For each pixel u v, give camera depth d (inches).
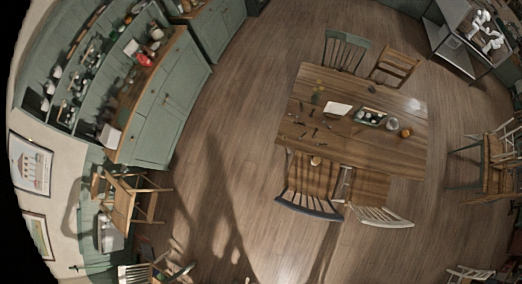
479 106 81.91
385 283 49.07
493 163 36.38
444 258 48.64
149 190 51.42
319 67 52.73
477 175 64.42
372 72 62.80
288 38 95.24
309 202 65.91
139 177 63.42
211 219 62.49
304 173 53.06
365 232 60.39
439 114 79.23
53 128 14.46
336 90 49.94
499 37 43.65
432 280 44.01
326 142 44.46
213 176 69.17
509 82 85.11
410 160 42.47
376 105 48.38
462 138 73.69
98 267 20.25
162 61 49.21
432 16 99.08
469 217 55.42
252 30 98.11
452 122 77.44
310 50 92.00
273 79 85.34
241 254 57.39
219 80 85.53
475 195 59.94
